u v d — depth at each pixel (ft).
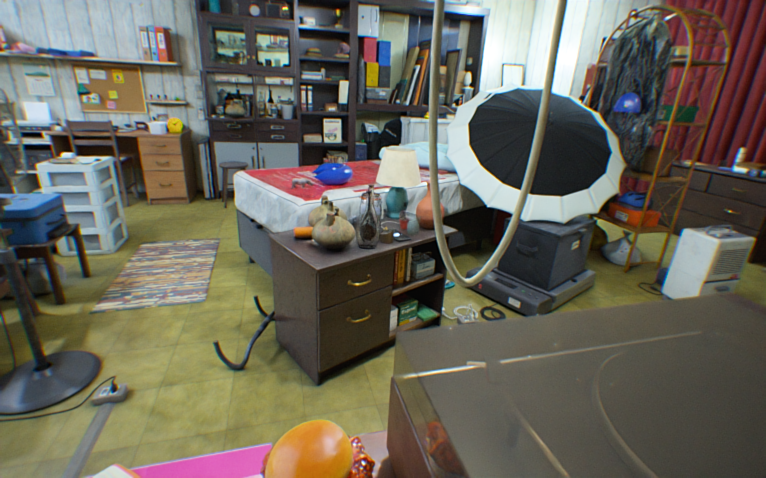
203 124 14.726
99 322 6.833
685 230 8.058
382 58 14.374
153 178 13.180
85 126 12.013
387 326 6.138
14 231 6.731
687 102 13.820
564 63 14.977
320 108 15.397
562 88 15.145
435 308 7.187
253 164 14.384
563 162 8.081
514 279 8.426
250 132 14.090
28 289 6.751
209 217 12.524
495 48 16.627
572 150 8.160
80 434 4.666
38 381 5.228
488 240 11.720
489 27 16.245
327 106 14.565
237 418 5.001
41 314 6.980
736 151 12.519
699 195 12.140
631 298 8.625
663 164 9.399
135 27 13.139
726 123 12.669
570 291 8.236
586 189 8.108
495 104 9.029
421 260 6.724
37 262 7.548
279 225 6.867
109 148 14.001
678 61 8.392
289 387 5.563
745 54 12.141
